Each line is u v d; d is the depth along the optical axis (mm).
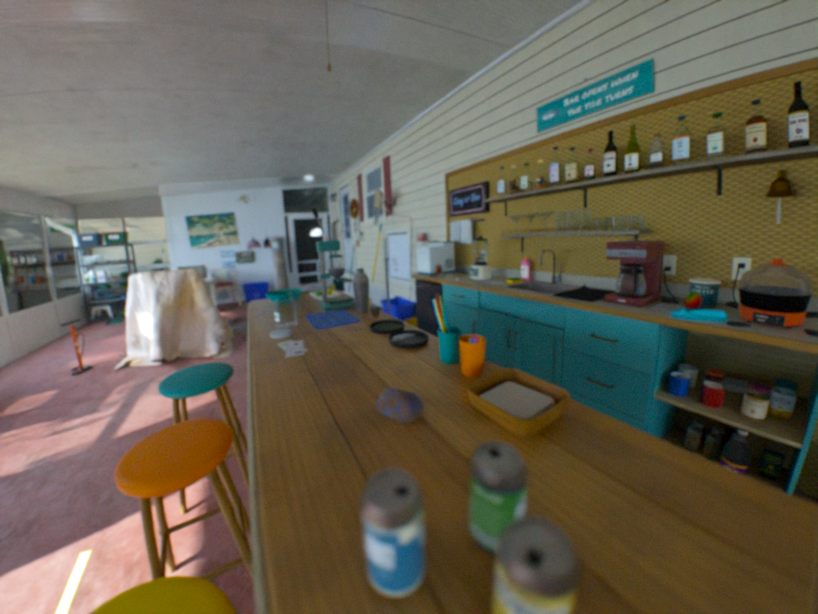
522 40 2134
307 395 694
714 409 1085
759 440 1185
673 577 251
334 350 985
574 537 317
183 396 1228
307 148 4248
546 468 430
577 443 478
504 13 1800
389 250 4788
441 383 725
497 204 2614
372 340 1069
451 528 346
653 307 1340
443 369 803
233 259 6566
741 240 1233
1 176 2843
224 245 6424
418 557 270
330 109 3014
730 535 278
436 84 2760
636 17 1489
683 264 1462
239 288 6689
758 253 1180
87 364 3064
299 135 3655
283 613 254
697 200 1374
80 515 1174
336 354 949
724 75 1205
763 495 316
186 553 1058
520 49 2217
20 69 1419
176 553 1054
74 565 932
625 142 1644
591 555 292
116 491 1348
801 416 933
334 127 3561
